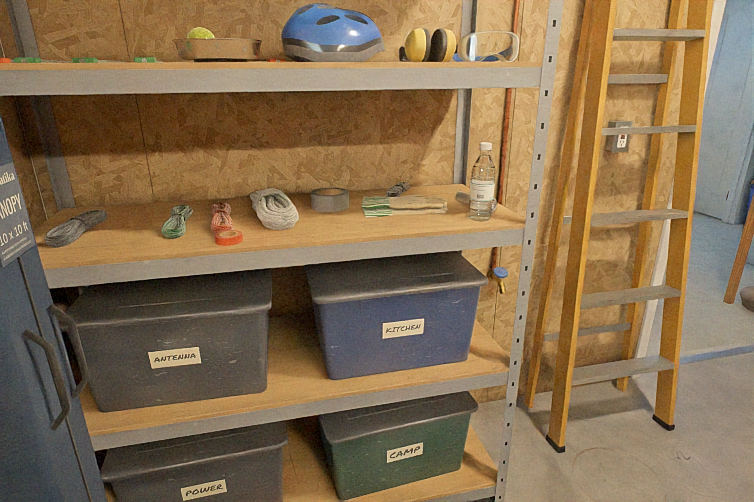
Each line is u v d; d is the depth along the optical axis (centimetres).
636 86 173.5
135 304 119.5
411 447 149.0
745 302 290.2
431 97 157.4
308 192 158.8
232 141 147.7
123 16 130.1
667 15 166.8
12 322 83.6
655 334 262.1
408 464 151.8
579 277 164.0
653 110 178.6
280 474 142.1
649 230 187.3
